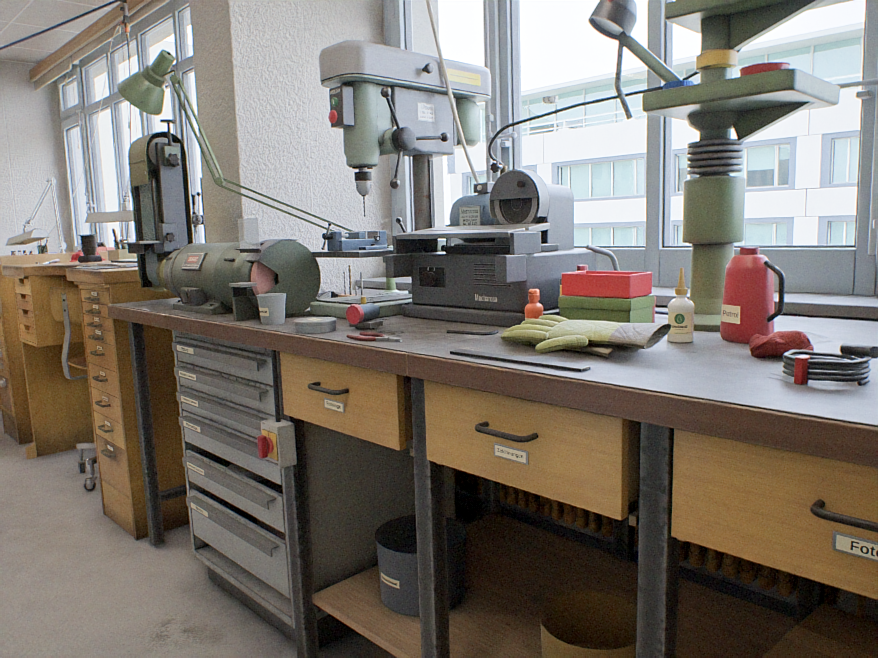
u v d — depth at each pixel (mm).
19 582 2177
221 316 1824
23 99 5415
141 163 2162
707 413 818
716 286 1336
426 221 1881
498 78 2275
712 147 1291
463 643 1464
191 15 2323
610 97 1483
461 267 1552
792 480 774
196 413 1990
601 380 932
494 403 1093
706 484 851
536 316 1359
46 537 2510
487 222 1671
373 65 1643
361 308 1464
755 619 1512
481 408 1115
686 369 985
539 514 2400
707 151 1302
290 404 1545
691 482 865
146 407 2338
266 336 1545
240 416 1737
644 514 943
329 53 1646
